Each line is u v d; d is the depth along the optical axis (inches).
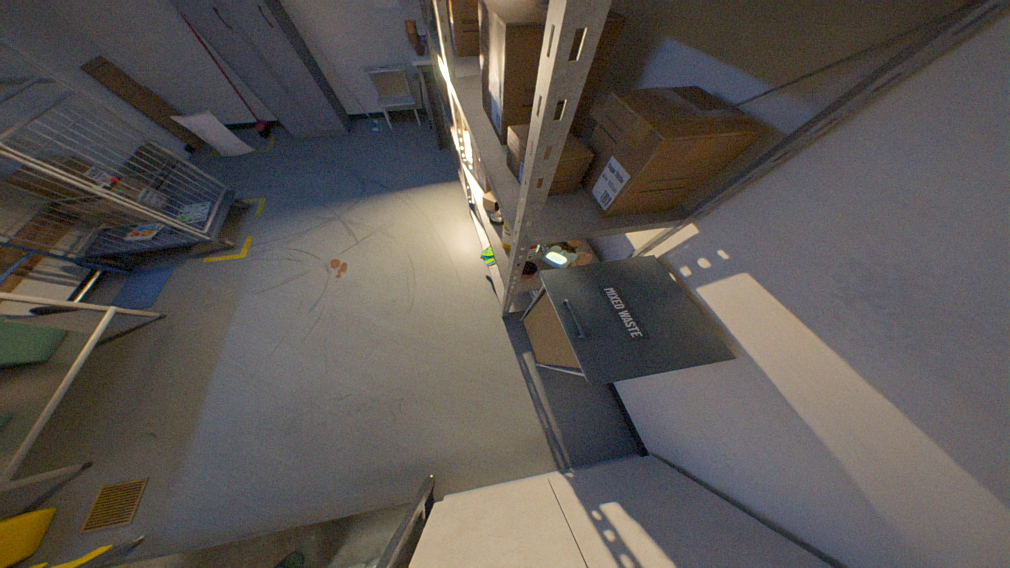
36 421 35.84
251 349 49.71
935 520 12.42
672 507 24.44
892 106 10.64
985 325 9.90
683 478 28.75
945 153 9.79
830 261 13.67
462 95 32.64
